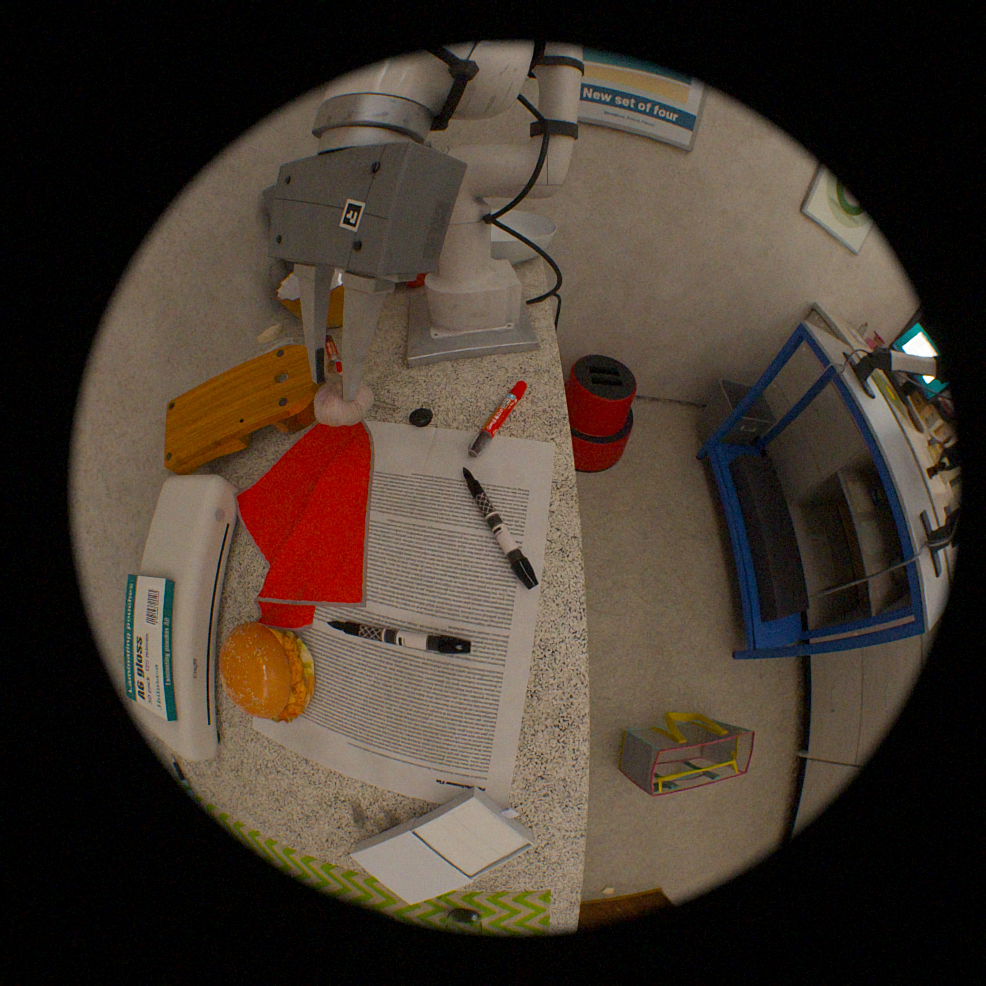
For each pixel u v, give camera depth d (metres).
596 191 0.709
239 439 0.312
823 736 0.643
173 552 0.214
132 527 0.219
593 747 0.898
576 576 0.314
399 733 0.231
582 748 0.234
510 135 0.537
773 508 1.097
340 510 0.326
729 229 0.725
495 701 0.254
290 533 0.301
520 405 0.409
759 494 1.124
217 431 0.283
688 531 1.305
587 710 0.253
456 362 0.442
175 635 0.175
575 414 1.218
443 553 0.317
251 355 0.462
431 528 0.328
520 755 0.230
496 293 0.391
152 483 0.264
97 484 0.152
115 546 0.181
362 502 0.335
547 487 0.356
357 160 0.091
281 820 0.149
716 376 1.456
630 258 0.937
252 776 0.170
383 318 0.496
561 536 0.333
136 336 0.183
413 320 0.464
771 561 0.989
